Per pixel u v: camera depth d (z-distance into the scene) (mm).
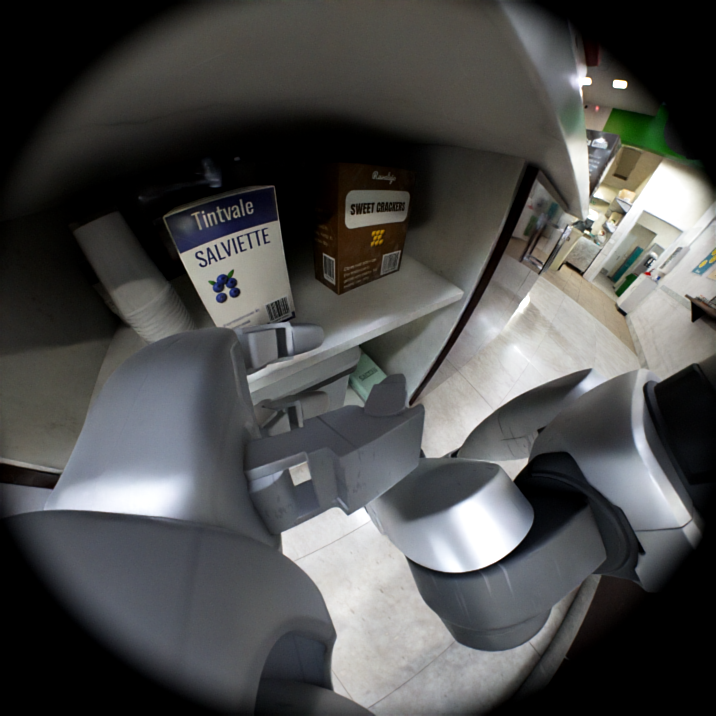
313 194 208
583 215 301
